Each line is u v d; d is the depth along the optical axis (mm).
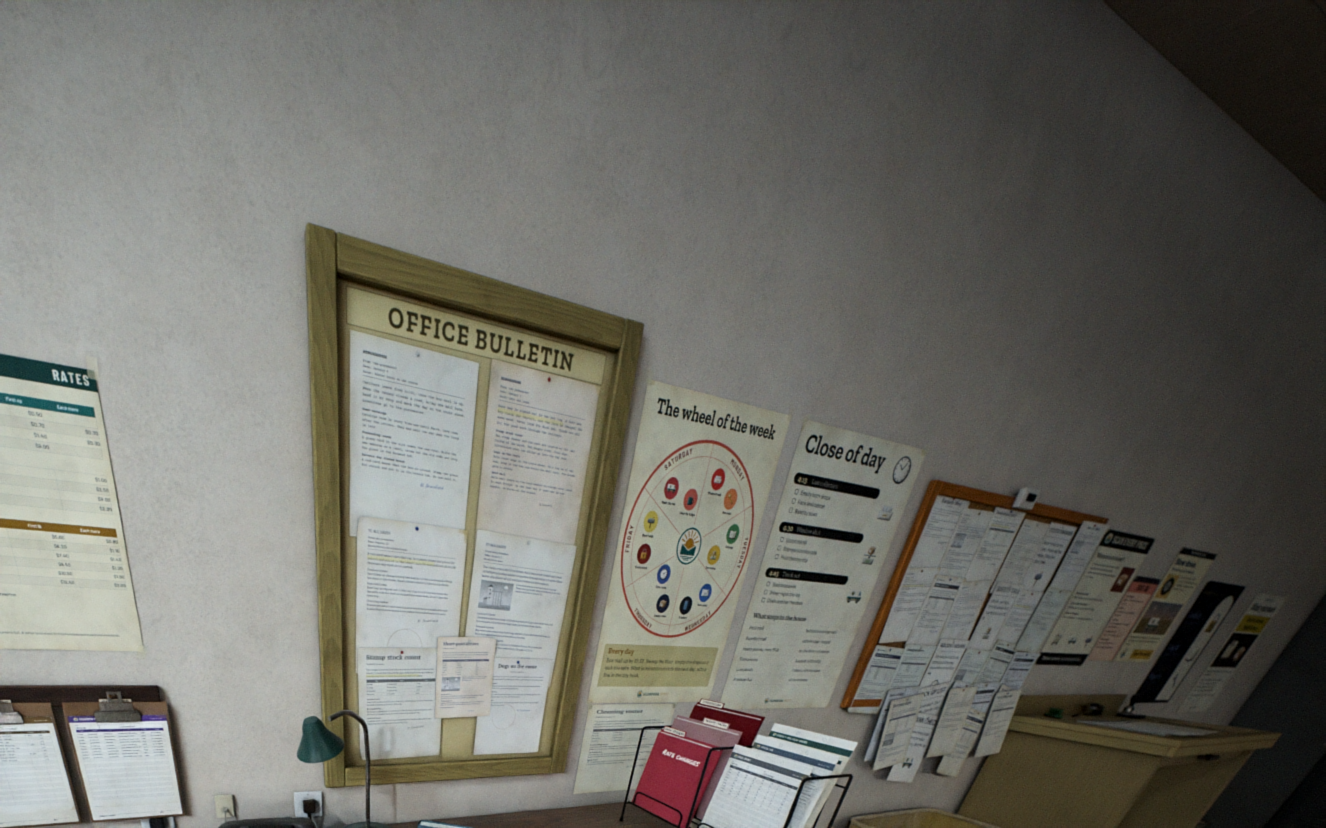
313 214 1000
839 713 2162
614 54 1051
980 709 2442
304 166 969
